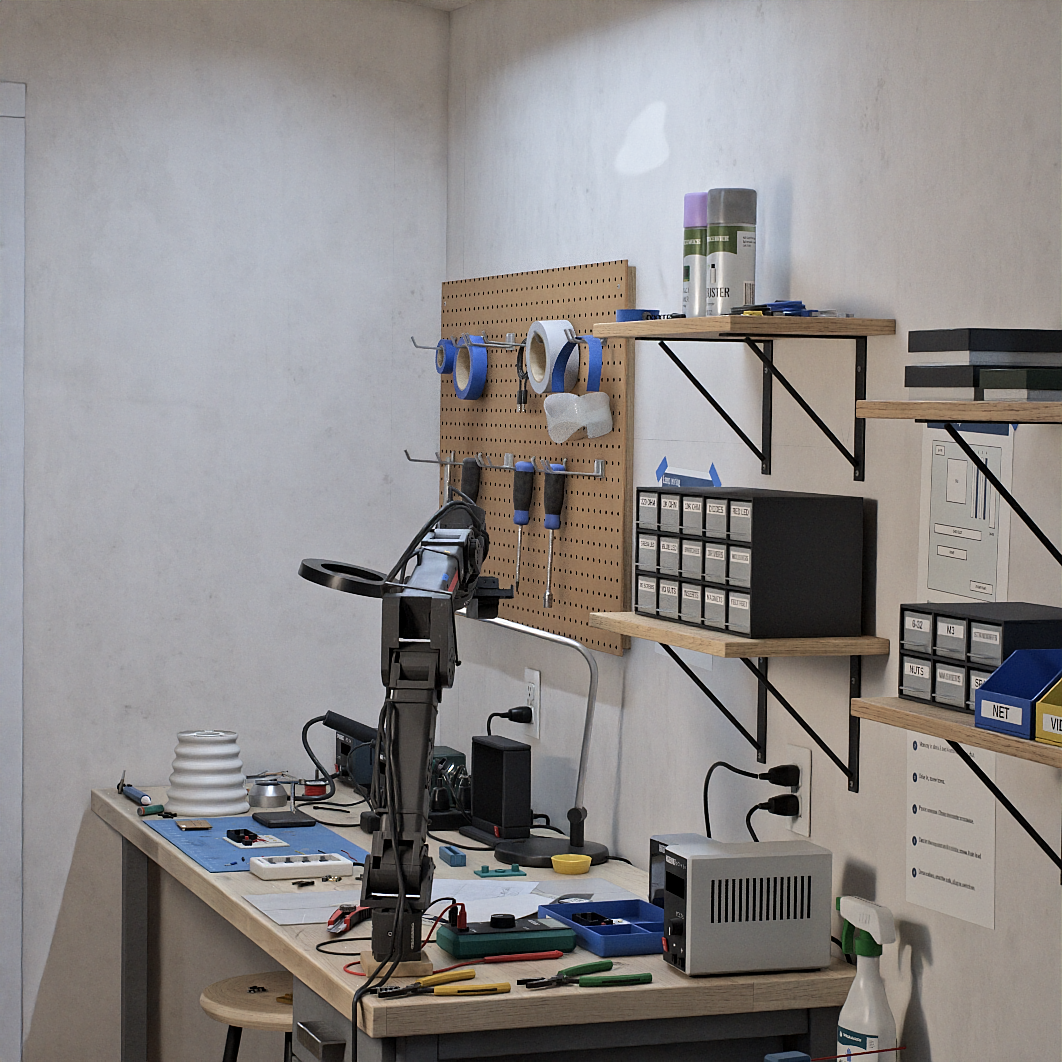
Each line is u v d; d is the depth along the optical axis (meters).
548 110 4.463
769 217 3.639
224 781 4.508
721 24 3.789
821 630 3.320
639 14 4.079
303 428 4.914
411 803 3.318
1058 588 2.933
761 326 3.232
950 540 3.162
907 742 3.266
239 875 3.946
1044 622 2.721
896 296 3.290
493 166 4.732
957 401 2.690
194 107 4.819
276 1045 4.953
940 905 3.189
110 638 4.815
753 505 3.282
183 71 4.809
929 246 3.210
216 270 4.846
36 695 4.776
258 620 4.903
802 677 3.547
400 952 3.248
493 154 4.731
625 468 4.106
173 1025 4.888
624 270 4.083
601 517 4.178
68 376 4.768
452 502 3.512
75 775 4.806
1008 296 3.033
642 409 4.075
